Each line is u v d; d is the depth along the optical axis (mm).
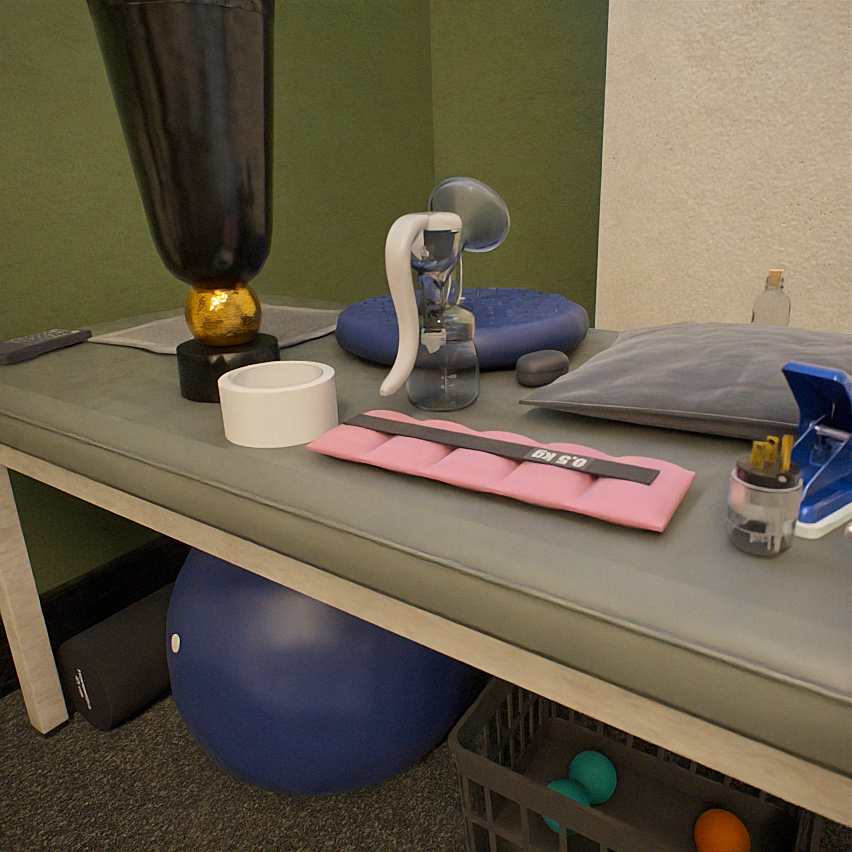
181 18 567
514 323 773
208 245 643
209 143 609
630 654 368
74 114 1109
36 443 712
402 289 569
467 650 487
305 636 800
